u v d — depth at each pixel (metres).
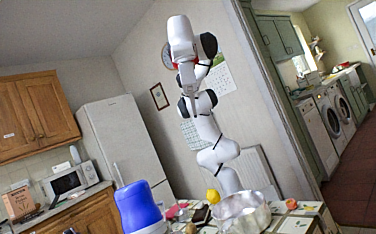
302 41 4.944
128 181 2.322
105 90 3.121
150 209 0.989
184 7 2.164
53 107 2.374
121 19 2.494
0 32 1.933
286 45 3.434
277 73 2.367
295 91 3.222
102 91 3.091
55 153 2.547
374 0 4.396
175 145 2.836
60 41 2.436
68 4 1.931
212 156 1.276
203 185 2.671
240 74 1.944
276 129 1.852
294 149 1.786
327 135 2.695
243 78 1.935
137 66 2.942
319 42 5.132
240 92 1.991
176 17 0.771
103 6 2.147
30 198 2.085
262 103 1.876
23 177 2.317
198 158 1.310
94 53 3.051
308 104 2.612
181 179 2.941
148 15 2.540
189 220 1.054
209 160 1.281
